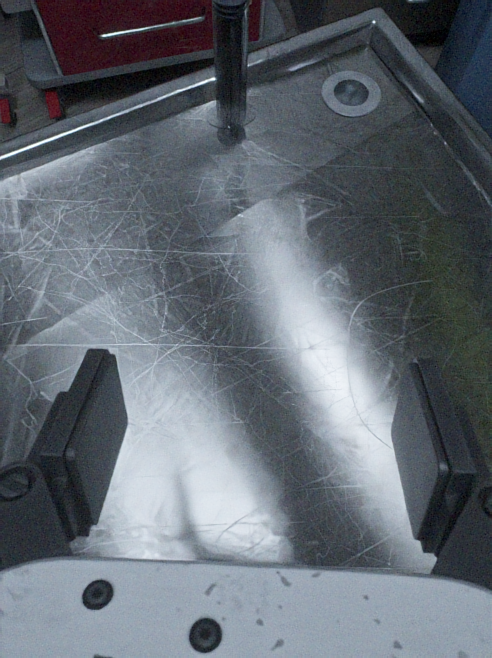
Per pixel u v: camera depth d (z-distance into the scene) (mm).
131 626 81
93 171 430
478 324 384
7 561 99
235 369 370
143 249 403
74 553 325
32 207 417
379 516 335
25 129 1556
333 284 395
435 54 1679
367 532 332
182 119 451
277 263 400
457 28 1376
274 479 343
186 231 410
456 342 379
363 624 82
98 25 1313
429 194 425
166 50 1428
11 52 1667
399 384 367
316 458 348
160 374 368
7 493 112
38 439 130
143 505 336
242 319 383
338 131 448
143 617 83
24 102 1593
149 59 1440
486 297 392
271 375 369
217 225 411
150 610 84
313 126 449
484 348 378
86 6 1261
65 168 431
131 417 357
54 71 1421
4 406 358
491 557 99
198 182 427
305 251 404
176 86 443
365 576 89
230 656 77
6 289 390
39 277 394
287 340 378
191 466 345
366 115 455
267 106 457
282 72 469
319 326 382
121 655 78
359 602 85
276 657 77
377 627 81
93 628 81
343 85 472
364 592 87
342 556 326
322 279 396
